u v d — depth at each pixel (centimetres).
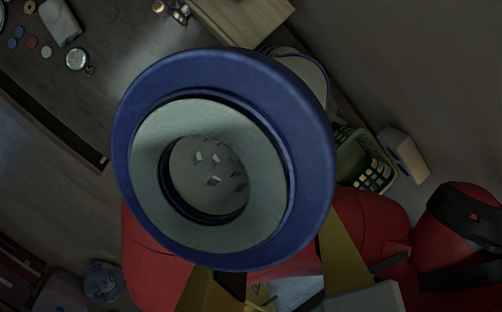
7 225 143.4
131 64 51.6
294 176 7.4
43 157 132.7
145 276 25.1
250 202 7.8
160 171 8.5
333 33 40.9
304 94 7.0
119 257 167.8
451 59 21.5
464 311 20.8
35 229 148.6
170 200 8.7
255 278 27.3
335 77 60.3
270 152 7.1
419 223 30.9
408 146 47.9
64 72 49.2
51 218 147.9
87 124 54.5
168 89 7.8
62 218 149.3
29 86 48.4
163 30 50.2
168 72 7.6
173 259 24.1
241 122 7.1
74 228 153.5
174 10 38.9
